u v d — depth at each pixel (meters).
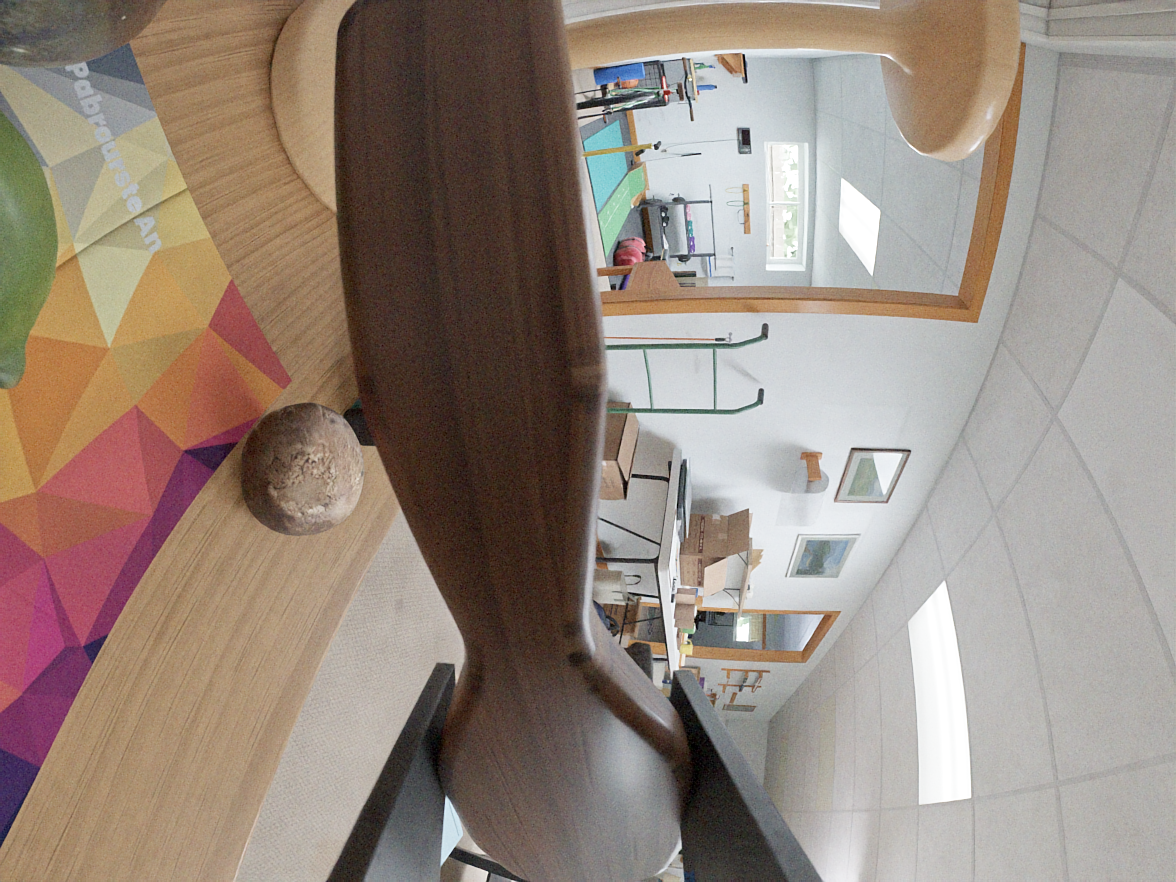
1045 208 0.978
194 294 0.105
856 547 2.744
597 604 2.877
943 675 1.730
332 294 0.167
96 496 0.075
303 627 0.151
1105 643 0.698
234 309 0.121
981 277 1.317
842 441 2.136
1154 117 0.392
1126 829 0.372
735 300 1.740
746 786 0.056
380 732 1.129
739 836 0.051
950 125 0.102
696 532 2.538
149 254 0.086
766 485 2.501
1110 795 0.470
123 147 0.067
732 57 2.982
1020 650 1.144
